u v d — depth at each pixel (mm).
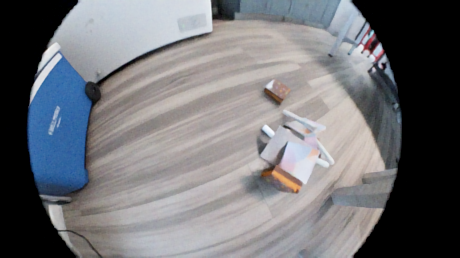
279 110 371
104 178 293
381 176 128
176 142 341
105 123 388
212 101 395
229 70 459
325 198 237
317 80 440
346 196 173
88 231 192
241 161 311
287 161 268
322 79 445
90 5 143
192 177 299
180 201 272
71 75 260
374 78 560
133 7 286
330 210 216
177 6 382
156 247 210
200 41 593
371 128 310
